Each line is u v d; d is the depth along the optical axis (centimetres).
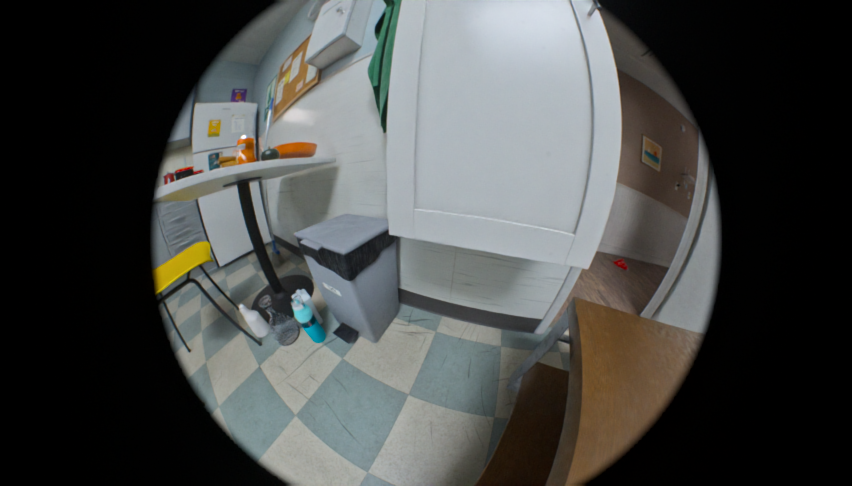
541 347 30.6
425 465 15.8
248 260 90.1
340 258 35.2
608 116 11.0
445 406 34.4
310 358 41.5
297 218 90.7
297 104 54.7
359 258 39.5
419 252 63.8
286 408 19.8
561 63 10.7
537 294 53.5
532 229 22.8
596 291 80.3
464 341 59.6
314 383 33.0
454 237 27.9
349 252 35.7
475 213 25.9
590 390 8.5
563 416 16.9
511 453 12.5
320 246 35.7
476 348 56.1
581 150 15.9
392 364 48.0
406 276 71.5
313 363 40.1
